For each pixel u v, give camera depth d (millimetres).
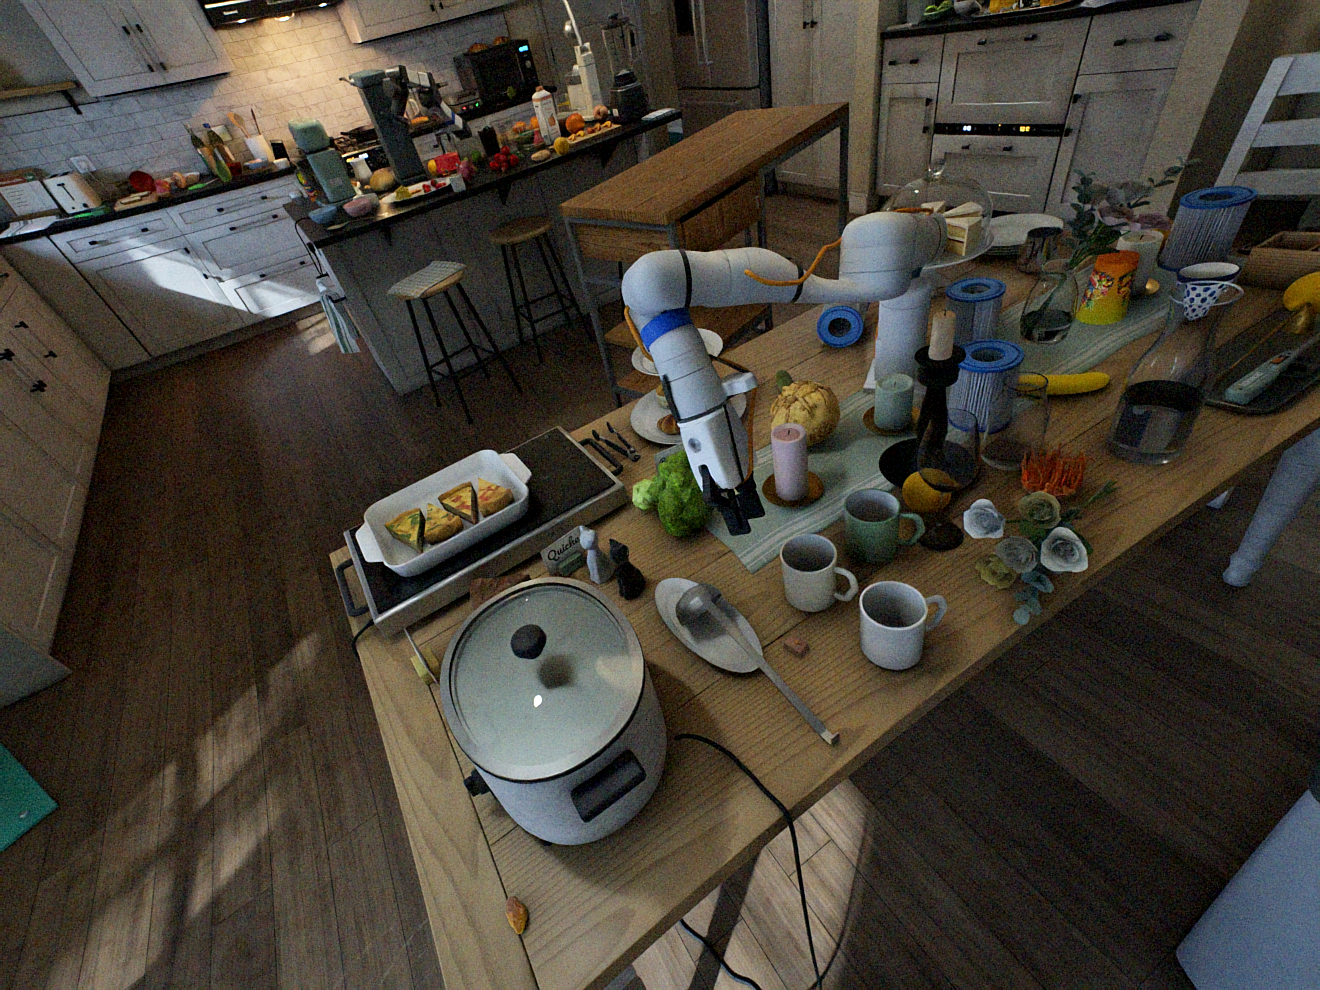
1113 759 1452
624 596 1068
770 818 768
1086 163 3102
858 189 4140
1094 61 2917
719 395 818
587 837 758
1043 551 884
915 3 3507
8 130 4181
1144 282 1431
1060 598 919
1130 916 1258
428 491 1286
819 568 1010
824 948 1291
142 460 3543
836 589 967
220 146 4472
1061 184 3215
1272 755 1418
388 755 941
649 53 5830
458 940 744
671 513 1093
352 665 2098
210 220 4294
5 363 3189
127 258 4188
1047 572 953
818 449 1272
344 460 3132
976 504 936
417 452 3053
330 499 2888
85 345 4257
